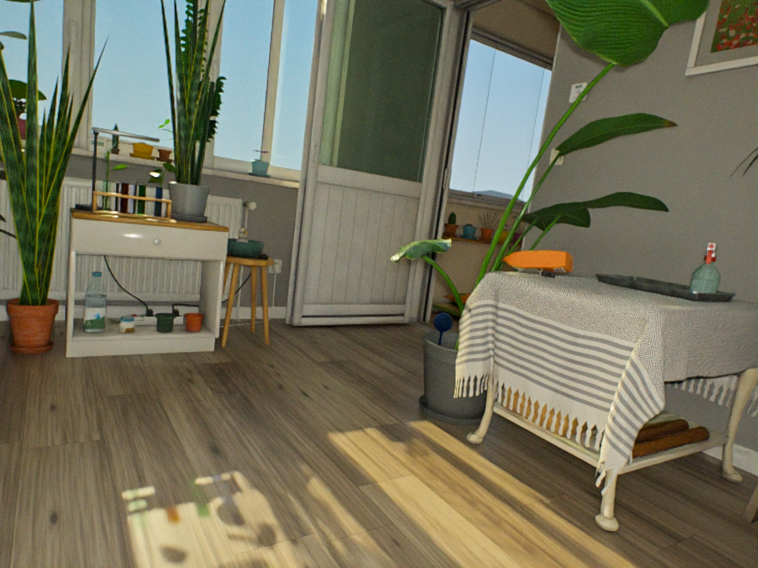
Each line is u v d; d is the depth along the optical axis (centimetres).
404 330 339.9
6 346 215.1
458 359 176.6
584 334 138.0
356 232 319.9
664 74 215.8
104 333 216.8
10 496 118.3
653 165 218.1
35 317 206.0
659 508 150.3
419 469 154.0
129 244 209.2
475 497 142.4
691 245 204.4
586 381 137.3
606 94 237.6
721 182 196.3
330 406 193.6
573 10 111.3
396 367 254.3
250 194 304.9
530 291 153.5
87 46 254.8
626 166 228.2
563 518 137.9
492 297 168.6
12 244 237.1
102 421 159.3
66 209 245.7
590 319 136.6
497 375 163.3
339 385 217.9
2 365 194.3
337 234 312.4
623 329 129.2
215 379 206.6
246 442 157.0
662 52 216.9
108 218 203.4
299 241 301.9
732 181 193.3
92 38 255.4
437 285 423.5
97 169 260.8
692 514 149.6
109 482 128.0
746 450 186.3
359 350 276.7
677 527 141.4
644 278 199.1
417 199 342.5
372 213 324.1
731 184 193.5
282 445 158.0
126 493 124.3
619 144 231.3
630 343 128.4
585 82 244.9
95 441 146.8
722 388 193.9
